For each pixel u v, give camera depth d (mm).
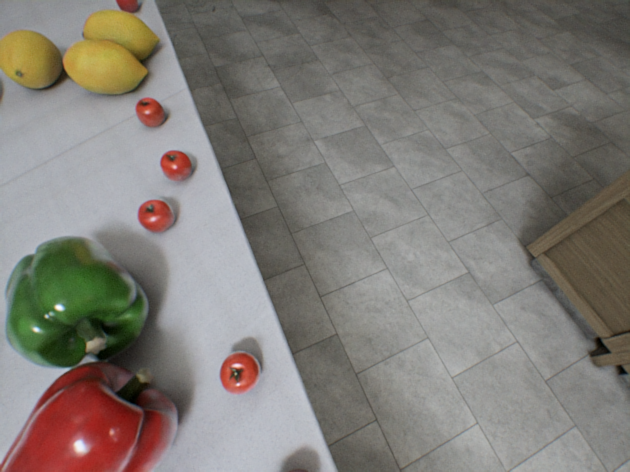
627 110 1845
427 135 1667
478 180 1539
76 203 314
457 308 1231
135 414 177
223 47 1950
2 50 341
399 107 1761
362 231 1374
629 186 860
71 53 342
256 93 1763
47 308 189
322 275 1270
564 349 1173
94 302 201
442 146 1635
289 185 1473
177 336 259
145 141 357
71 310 193
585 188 1547
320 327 1173
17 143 347
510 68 1982
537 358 1154
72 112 373
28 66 351
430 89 1847
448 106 1784
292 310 1198
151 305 270
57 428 159
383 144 1622
